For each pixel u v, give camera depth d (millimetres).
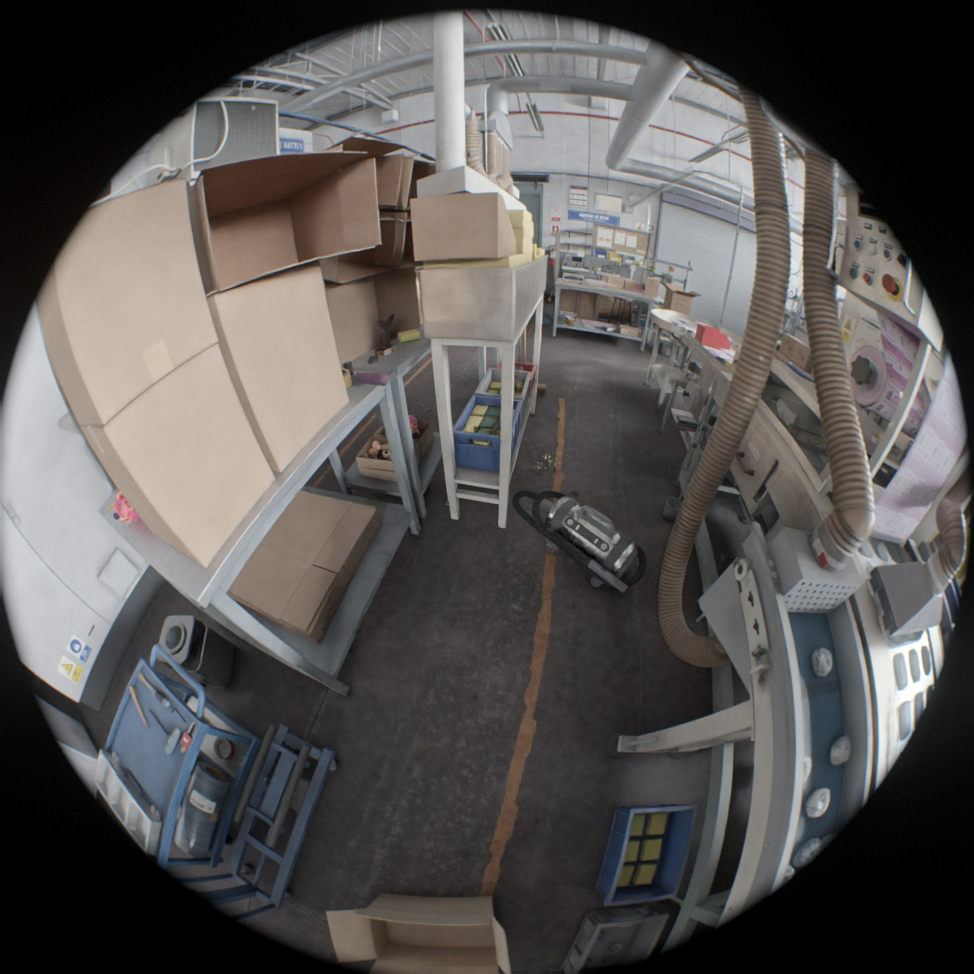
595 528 1401
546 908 459
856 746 177
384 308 1260
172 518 408
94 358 194
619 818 691
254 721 955
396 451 1306
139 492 350
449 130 562
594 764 898
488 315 926
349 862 585
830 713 278
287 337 616
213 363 438
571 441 2316
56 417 531
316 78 1389
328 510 1423
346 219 582
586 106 2829
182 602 1324
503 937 277
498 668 1216
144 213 154
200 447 455
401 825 736
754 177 310
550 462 2142
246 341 503
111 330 208
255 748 740
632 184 3712
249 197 443
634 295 3380
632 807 724
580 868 583
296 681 1124
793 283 3906
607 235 3345
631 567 1540
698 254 4552
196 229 300
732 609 609
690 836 507
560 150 3818
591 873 559
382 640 1300
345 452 2281
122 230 134
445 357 1146
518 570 1560
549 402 2738
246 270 641
